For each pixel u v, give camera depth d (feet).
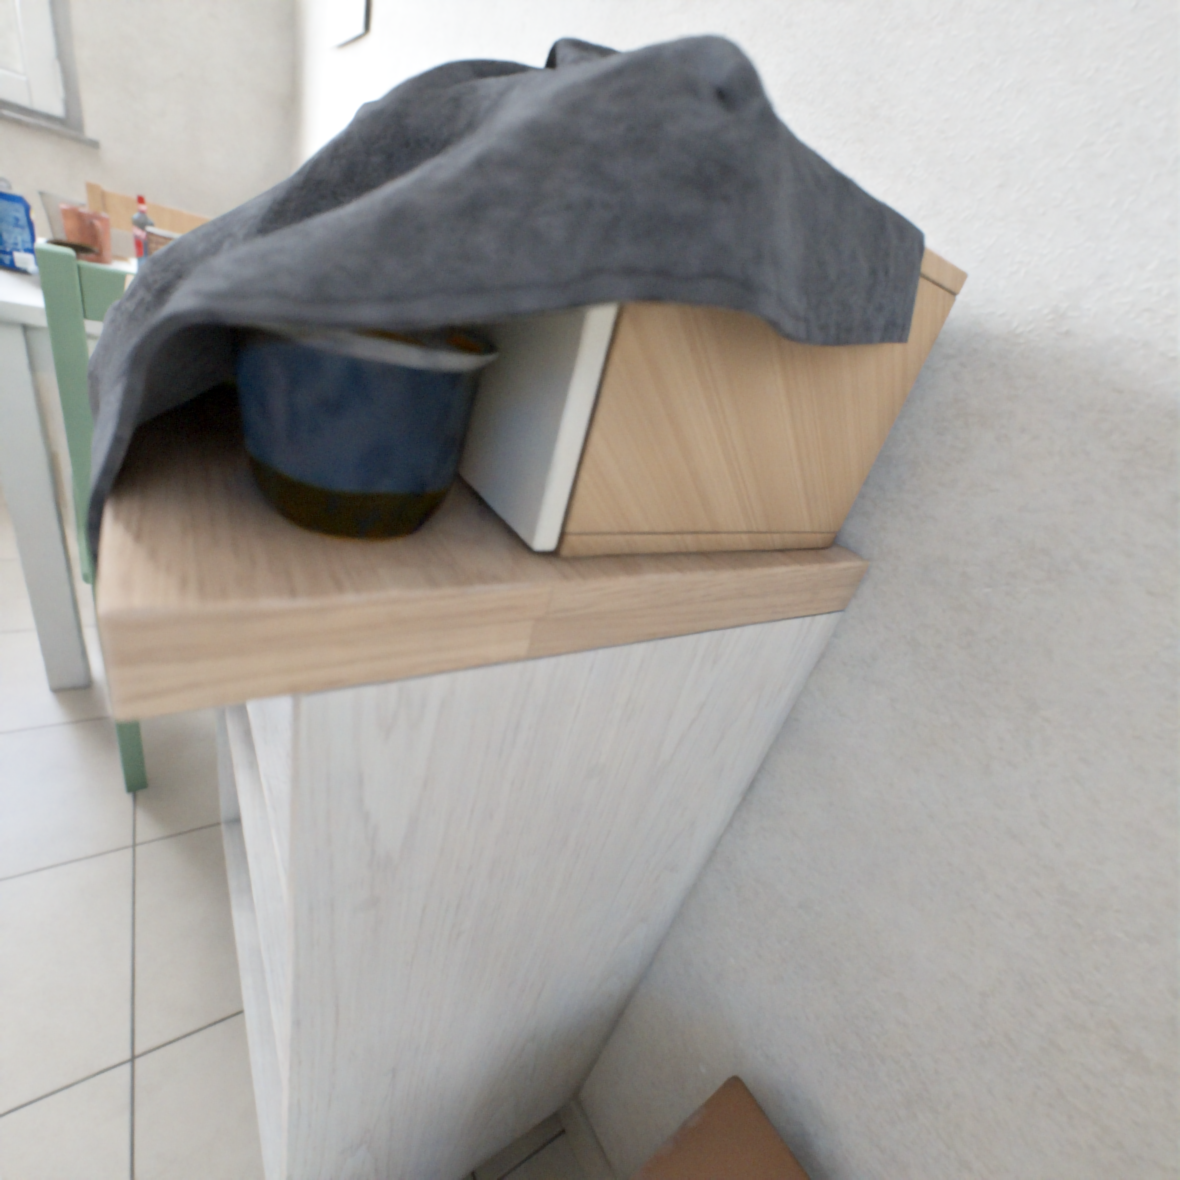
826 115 1.301
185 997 2.585
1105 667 0.975
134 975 2.604
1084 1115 1.043
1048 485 1.021
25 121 4.808
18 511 3.191
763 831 1.590
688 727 1.208
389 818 0.838
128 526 0.613
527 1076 1.918
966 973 1.189
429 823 0.897
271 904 1.989
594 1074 2.395
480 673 0.782
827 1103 1.484
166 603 0.525
